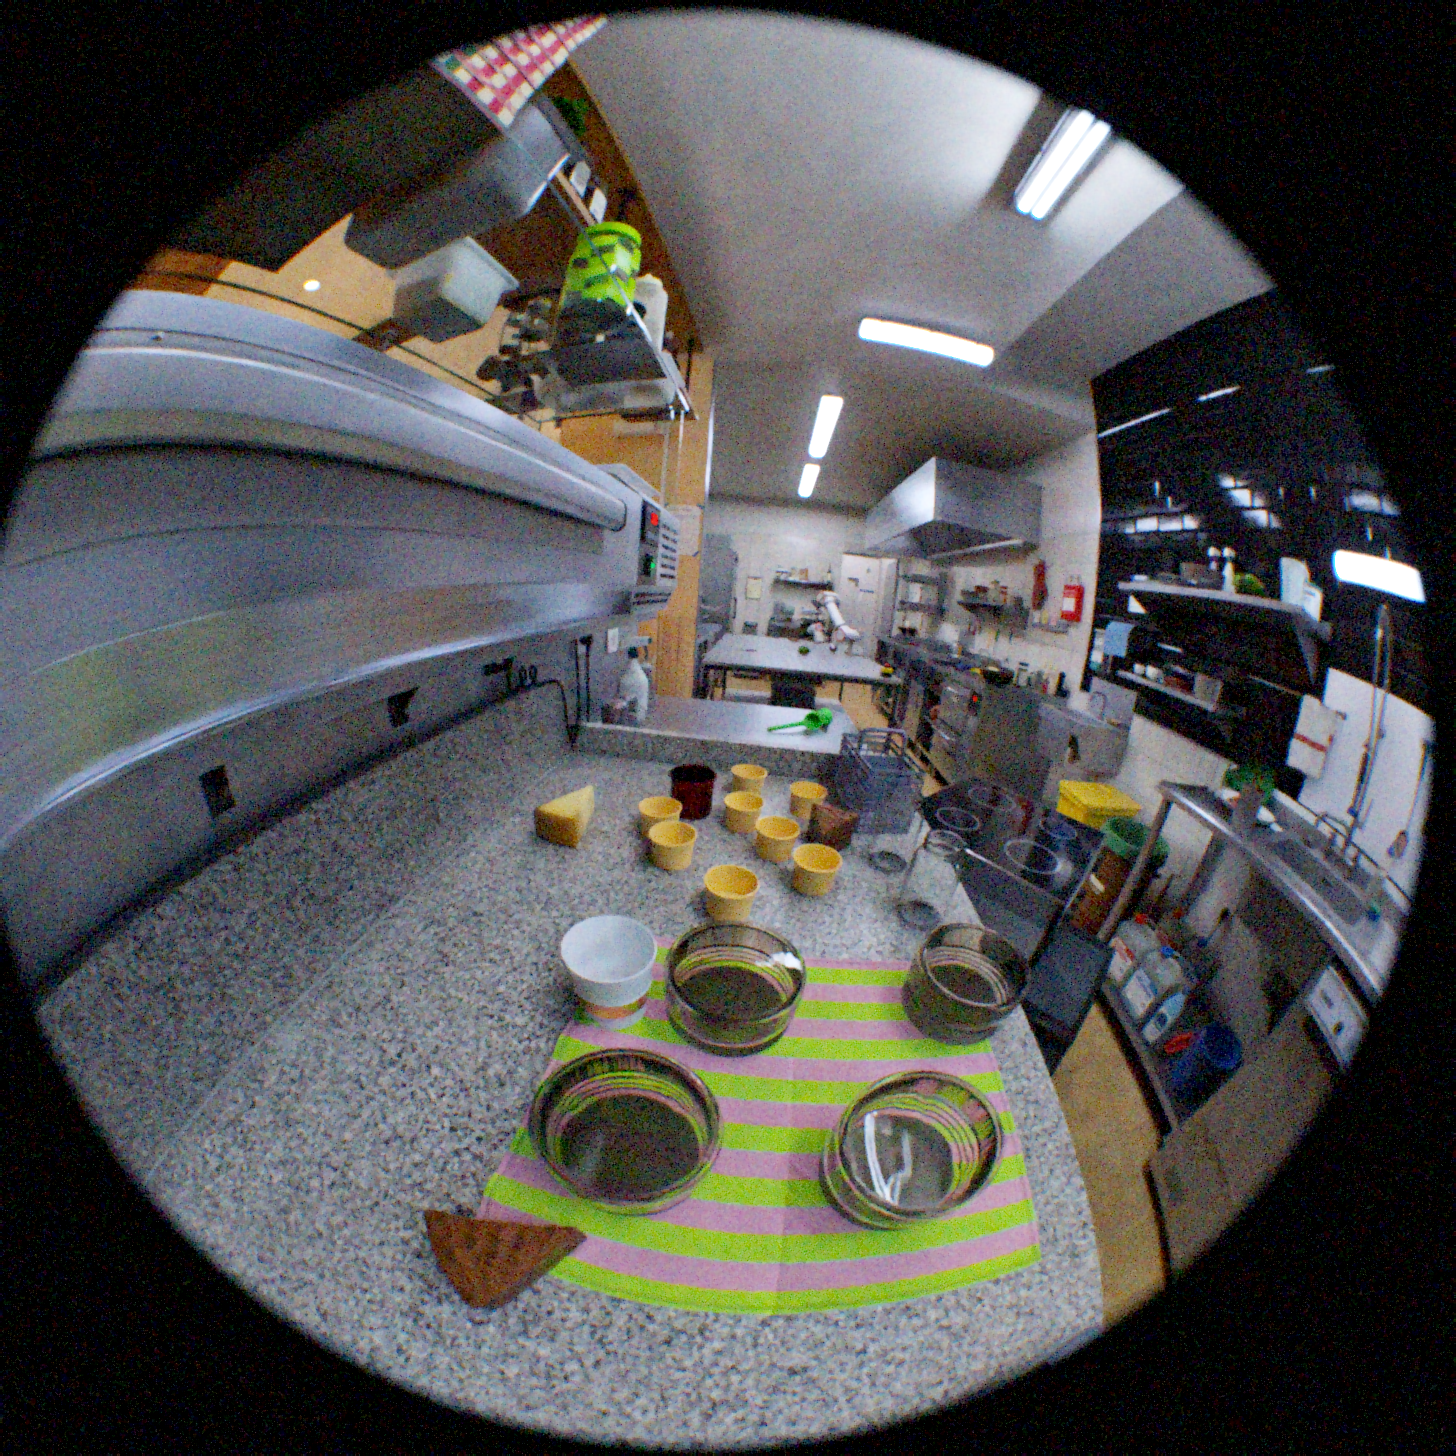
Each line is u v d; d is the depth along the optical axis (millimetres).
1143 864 1034
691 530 2423
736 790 919
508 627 381
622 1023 379
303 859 342
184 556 80
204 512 82
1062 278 619
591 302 435
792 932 540
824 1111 293
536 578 381
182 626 87
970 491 2583
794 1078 331
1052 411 1678
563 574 433
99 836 106
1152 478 1267
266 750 322
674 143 442
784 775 1022
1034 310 897
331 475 144
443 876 576
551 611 450
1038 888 735
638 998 371
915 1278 112
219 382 52
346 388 114
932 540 4454
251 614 123
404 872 515
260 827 295
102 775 55
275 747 335
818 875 600
